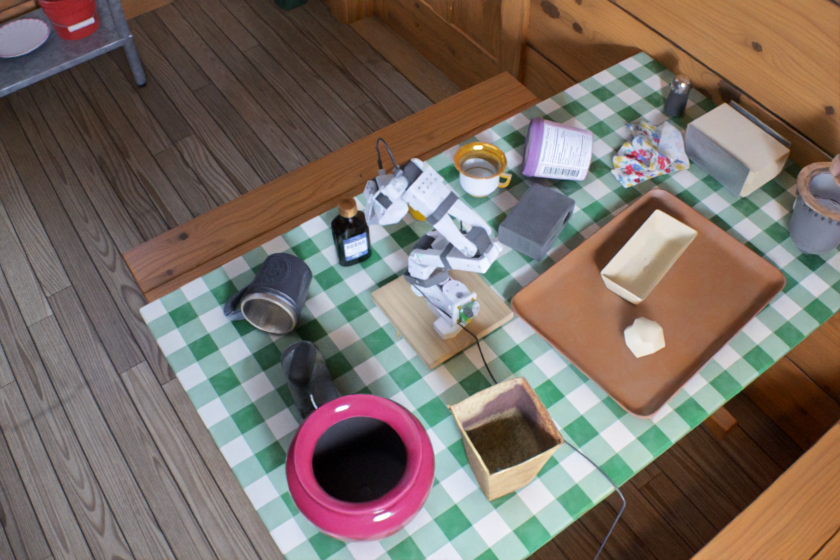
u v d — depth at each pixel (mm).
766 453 1941
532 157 1431
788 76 1467
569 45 1982
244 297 1254
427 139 1995
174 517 1856
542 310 1318
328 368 1258
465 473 1148
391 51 2931
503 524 1100
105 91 2821
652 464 1930
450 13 2609
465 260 1138
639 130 1543
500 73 2278
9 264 2334
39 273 2311
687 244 1367
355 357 1270
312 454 1027
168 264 1758
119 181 2540
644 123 1570
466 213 1129
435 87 2801
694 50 1638
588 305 1323
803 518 1386
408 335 1274
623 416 1201
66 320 2207
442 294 1249
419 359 1267
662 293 1337
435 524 1101
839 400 1755
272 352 1277
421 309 1305
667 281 1352
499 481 1041
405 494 980
